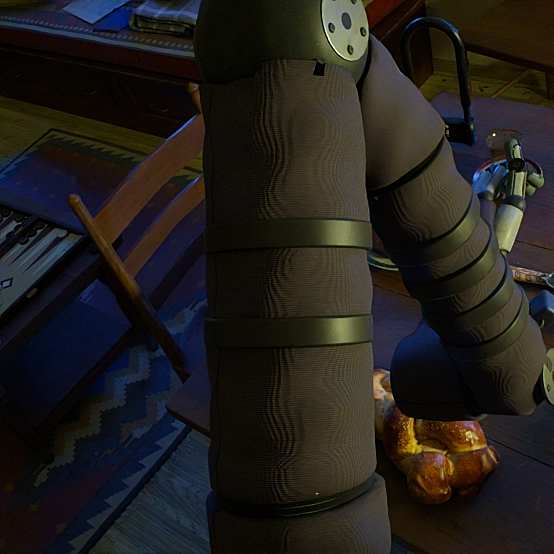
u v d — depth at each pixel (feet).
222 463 1.336
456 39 4.103
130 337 7.283
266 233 1.295
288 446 1.285
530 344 1.944
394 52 8.902
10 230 7.071
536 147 4.435
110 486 6.601
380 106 1.477
